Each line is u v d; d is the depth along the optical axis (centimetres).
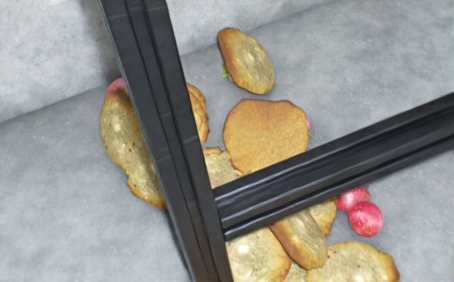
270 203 56.3
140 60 40.0
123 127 84.1
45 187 86.7
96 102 94.5
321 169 57.4
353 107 89.0
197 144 47.4
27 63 89.2
